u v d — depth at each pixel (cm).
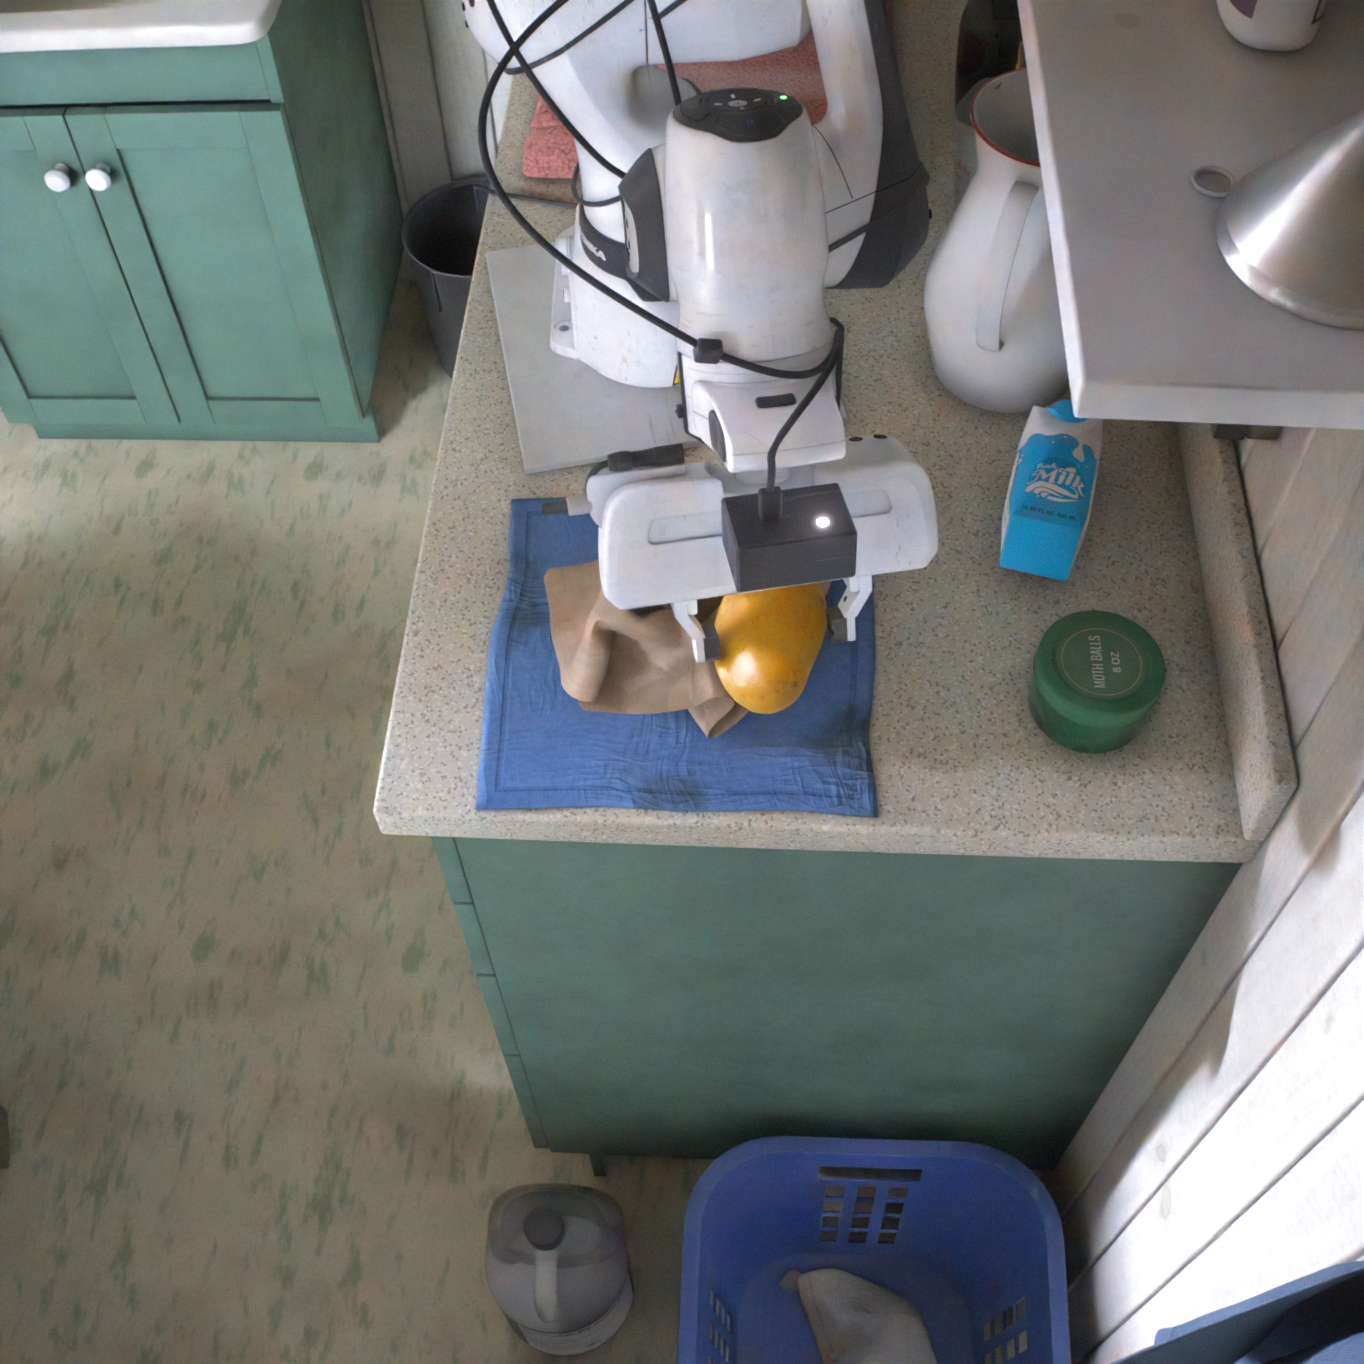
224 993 201.8
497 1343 177.7
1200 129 69.6
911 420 131.3
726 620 96.9
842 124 89.7
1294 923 103.3
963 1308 179.1
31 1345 176.9
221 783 219.2
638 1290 181.1
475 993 201.8
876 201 89.4
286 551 241.9
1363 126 59.5
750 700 94.4
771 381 84.2
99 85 192.5
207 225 210.3
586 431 129.8
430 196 247.8
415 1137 191.3
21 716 225.6
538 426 130.2
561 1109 167.9
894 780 112.3
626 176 90.3
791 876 119.2
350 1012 200.4
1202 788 111.7
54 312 224.6
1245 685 110.1
